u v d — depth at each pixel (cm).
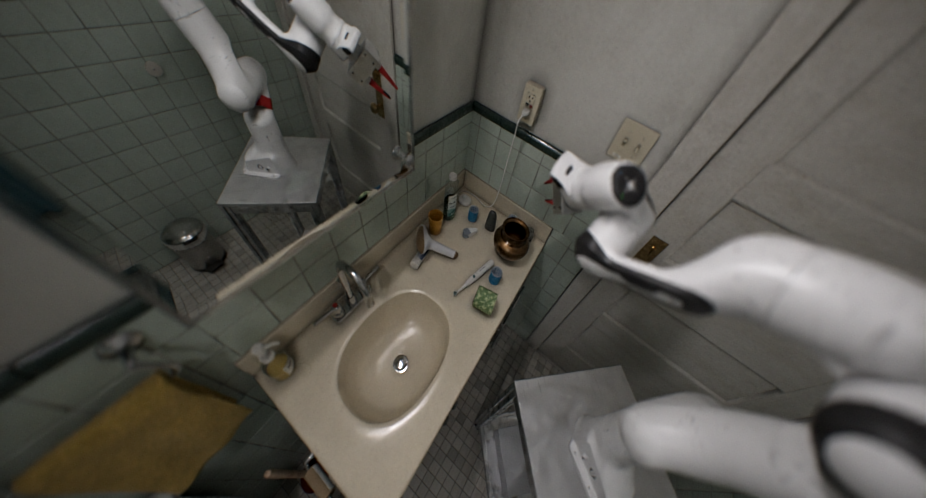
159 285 35.2
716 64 63.4
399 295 96.3
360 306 90.3
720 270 35.7
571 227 111.9
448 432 145.7
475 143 119.2
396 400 88.6
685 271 39.1
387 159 61.8
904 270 62.7
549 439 78.7
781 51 55.6
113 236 29.3
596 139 88.5
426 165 99.9
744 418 41.4
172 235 33.8
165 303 36.9
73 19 21.5
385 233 97.9
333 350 80.7
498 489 123.6
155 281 34.6
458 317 94.7
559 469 74.9
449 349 87.7
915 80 50.1
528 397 84.4
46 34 20.8
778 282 31.0
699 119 69.1
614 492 67.8
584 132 89.6
